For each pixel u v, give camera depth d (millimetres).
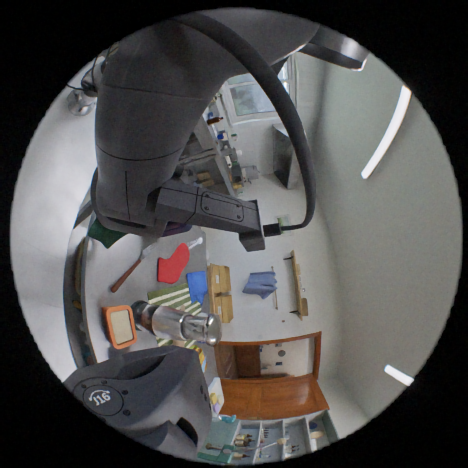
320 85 814
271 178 2688
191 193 92
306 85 884
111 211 79
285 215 2374
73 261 375
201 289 640
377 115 400
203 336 189
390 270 731
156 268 379
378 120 427
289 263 2124
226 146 1803
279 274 2108
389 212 719
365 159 862
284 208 2428
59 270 98
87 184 177
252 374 3054
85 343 255
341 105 776
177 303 437
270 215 2445
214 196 103
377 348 600
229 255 2382
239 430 443
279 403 897
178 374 50
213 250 2473
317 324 1701
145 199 80
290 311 1884
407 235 511
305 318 1788
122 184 58
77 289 314
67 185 118
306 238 2179
